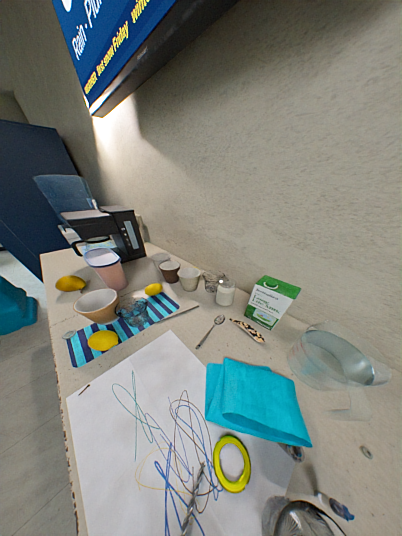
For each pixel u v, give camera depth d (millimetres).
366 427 260
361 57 198
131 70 355
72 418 266
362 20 186
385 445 242
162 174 603
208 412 262
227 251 552
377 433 254
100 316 394
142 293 567
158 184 654
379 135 217
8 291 1183
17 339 1160
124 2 289
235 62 288
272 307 375
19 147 1109
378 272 288
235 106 322
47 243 1496
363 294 322
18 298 1251
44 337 1177
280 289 353
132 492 203
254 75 278
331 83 224
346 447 240
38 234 1419
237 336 412
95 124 794
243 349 380
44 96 1146
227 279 467
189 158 472
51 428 744
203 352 372
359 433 254
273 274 459
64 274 678
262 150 325
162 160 563
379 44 186
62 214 615
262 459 229
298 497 201
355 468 222
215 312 487
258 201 384
